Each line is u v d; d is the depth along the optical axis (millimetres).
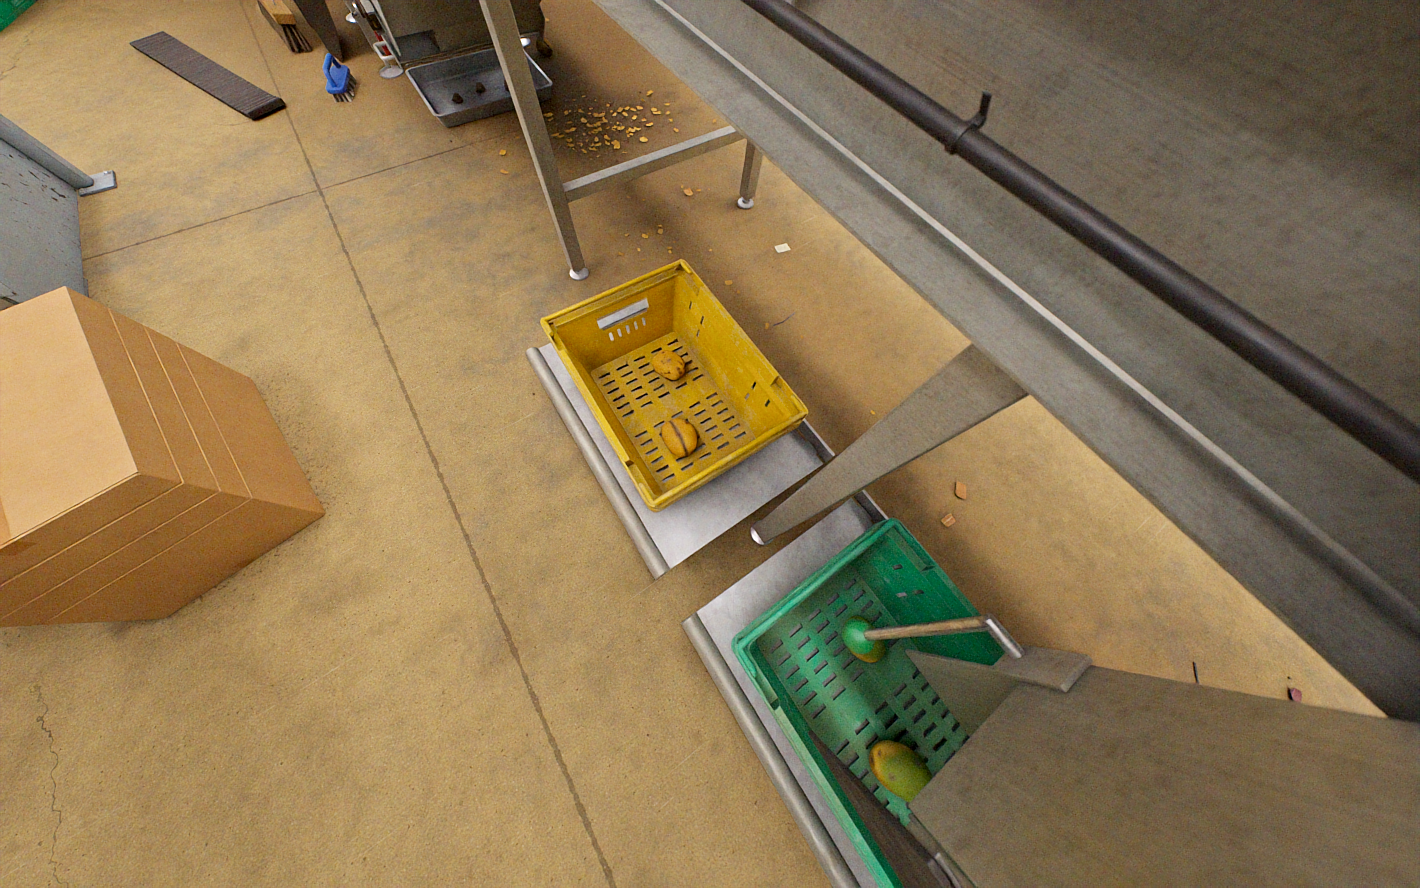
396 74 1457
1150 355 173
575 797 641
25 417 547
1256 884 110
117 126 1272
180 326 973
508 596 759
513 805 633
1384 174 111
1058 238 179
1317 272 128
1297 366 118
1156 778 147
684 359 805
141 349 687
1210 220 141
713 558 807
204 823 607
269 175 1212
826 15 216
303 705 673
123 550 580
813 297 1113
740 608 625
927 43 184
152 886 576
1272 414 151
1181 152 139
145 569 624
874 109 219
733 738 684
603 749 669
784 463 731
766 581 643
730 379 732
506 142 1334
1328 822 112
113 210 1121
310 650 707
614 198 1246
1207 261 146
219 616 722
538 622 743
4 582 508
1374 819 107
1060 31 148
